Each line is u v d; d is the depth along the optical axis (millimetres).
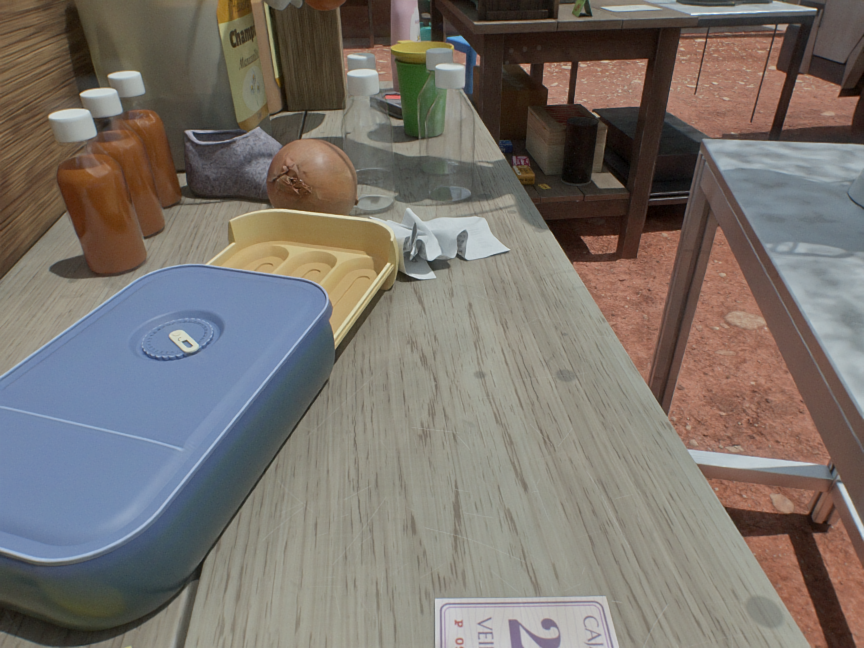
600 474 294
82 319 333
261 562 257
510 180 618
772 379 1564
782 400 1500
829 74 2685
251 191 575
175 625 235
